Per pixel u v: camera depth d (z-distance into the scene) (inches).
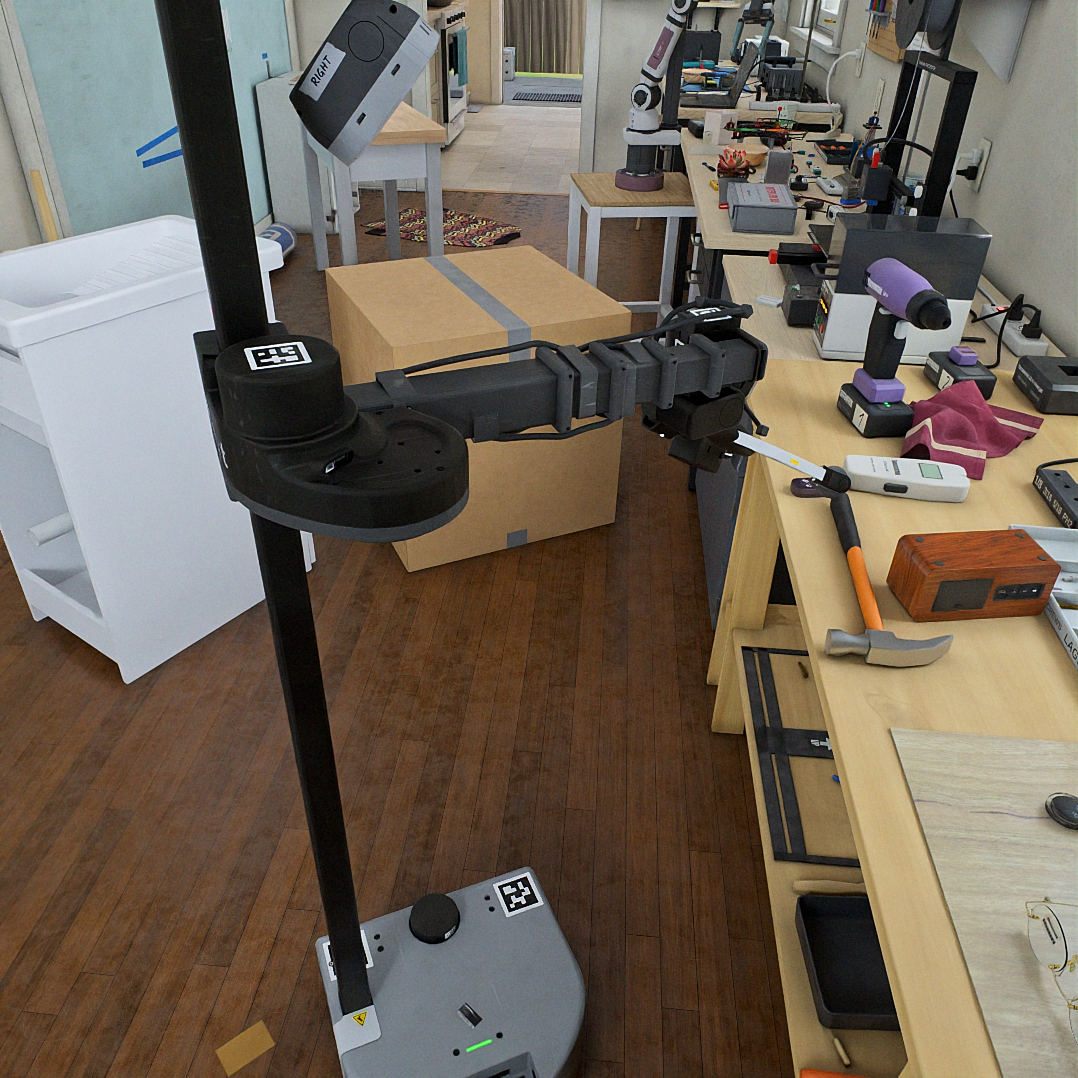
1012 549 38.00
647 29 200.19
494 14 322.18
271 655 80.08
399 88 26.64
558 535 96.81
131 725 72.75
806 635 37.98
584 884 61.39
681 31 112.96
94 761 69.55
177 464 73.13
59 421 63.61
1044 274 72.71
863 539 43.41
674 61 117.51
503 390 29.13
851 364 61.35
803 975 45.20
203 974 55.59
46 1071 50.72
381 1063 45.41
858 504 46.10
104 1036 52.38
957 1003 24.49
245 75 173.16
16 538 78.87
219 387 24.00
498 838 64.37
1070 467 49.82
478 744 71.79
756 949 57.69
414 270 95.03
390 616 84.96
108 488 68.67
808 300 70.00
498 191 224.93
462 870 62.12
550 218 205.12
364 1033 46.59
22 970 55.57
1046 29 75.23
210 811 65.84
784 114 130.96
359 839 64.07
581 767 70.01
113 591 72.24
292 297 157.84
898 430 52.03
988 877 27.70
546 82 392.37
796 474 48.57
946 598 37.57
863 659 36.15
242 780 68.29
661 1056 52.06
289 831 64.52
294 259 175.97
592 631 83.72
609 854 63.43
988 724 33.28
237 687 76.63
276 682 77.23
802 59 156.60
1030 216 75.84
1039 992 24.69
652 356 31.61
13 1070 50.73
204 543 78.29
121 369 66.17
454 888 60.93
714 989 55.44
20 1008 53.63
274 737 71.98
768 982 55.88
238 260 25.43
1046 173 73.52
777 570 75.54
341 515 23.92
